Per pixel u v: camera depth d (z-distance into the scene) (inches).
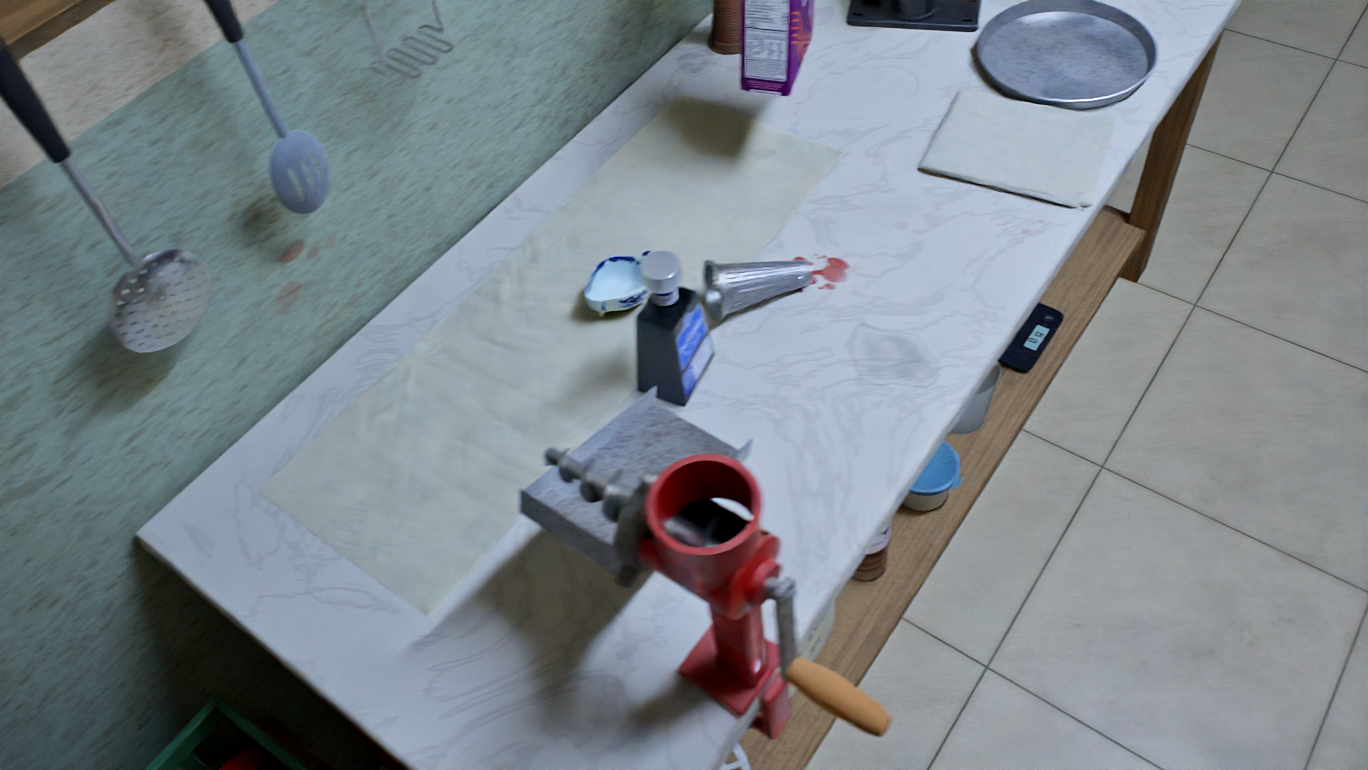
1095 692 71.75
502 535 43.68
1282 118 104.21
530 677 39.82
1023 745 70.10
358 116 46.69
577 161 57.77
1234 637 73.10
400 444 47.11
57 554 43.34
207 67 39.96
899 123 57.00
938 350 47.34
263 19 41.03
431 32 48.12
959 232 51.63
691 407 46.79
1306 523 77.74
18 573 42.23
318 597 42.83
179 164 40.65
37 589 43.24
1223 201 98.24
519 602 41.78
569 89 57.62
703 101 59.79
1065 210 51.82
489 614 41.59
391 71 47.17
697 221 53.90
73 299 39.39
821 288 50.28
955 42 60.81
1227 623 73.75
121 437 43.53
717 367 48.02
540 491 37.56
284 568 43.82
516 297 51.92
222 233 43.47
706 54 62.51
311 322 49.38
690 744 37.66
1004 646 74.37
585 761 37.67
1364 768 67.09
